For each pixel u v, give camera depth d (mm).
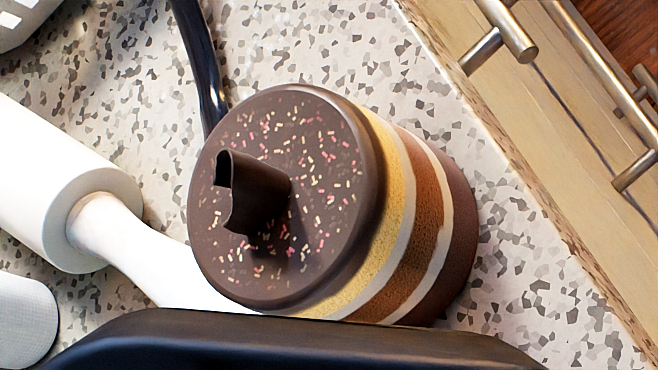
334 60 543
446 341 111
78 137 607
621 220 741
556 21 831
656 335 605
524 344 484
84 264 566
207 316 110
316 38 549
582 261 485
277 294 444
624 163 905
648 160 788
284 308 446
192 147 573
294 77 552
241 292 452
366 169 434
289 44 556
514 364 97
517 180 495
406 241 455
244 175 426
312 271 439
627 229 738
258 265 450
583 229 634
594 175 768
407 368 95
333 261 435
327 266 436
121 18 605
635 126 795
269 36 562
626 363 464
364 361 94
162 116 584
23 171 547
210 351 92
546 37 1030
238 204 433
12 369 606
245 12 570
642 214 816
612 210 737
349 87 538
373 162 435
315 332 105
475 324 494
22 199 544
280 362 93
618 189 796
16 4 603
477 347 109
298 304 443
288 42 556
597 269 497
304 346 94
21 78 631
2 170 552
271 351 93
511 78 762
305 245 442
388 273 455
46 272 605
